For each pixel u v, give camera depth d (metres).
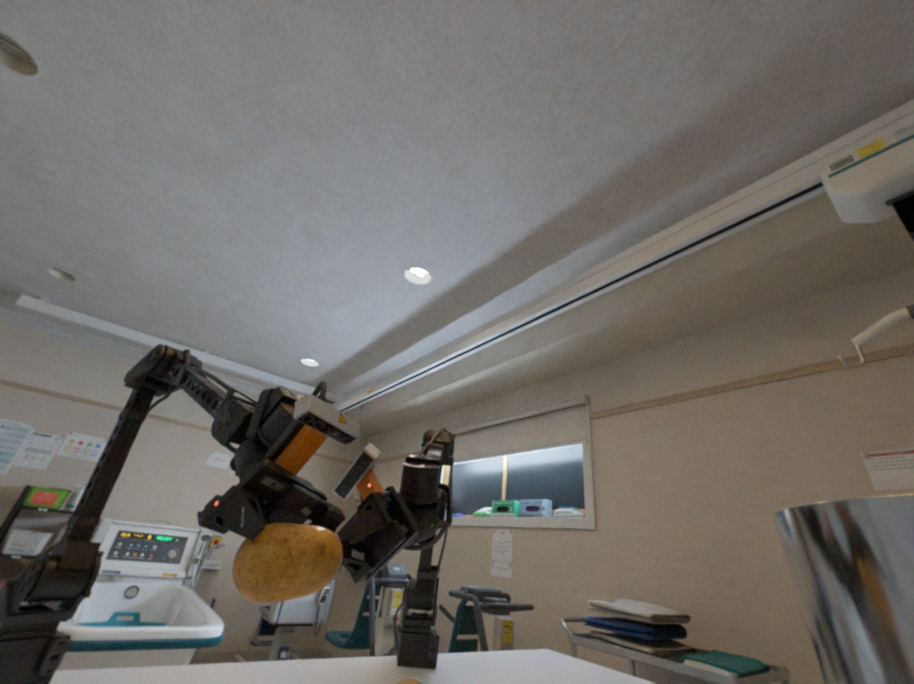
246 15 1.345
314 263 2.518
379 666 0.935
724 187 1.741
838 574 0.216
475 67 1.415
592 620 1.746
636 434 2.419
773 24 1.223
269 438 0.491
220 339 3.679
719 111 1.463
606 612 1.712
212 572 3.958
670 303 2.122
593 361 2.801
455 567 3.208
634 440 2.414
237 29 1.385
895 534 0.194
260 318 3.239
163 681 0.704
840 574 0.215
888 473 1.546
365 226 2.179
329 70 1.475
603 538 2.339
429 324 3.049
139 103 1.669
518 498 3.134
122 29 1.422
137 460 3.869
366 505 0.493
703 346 2.298
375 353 3.608
